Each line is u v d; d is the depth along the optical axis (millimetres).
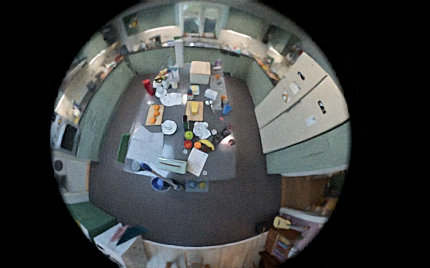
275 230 1002
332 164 342
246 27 1090
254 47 1764
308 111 711
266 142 1689
